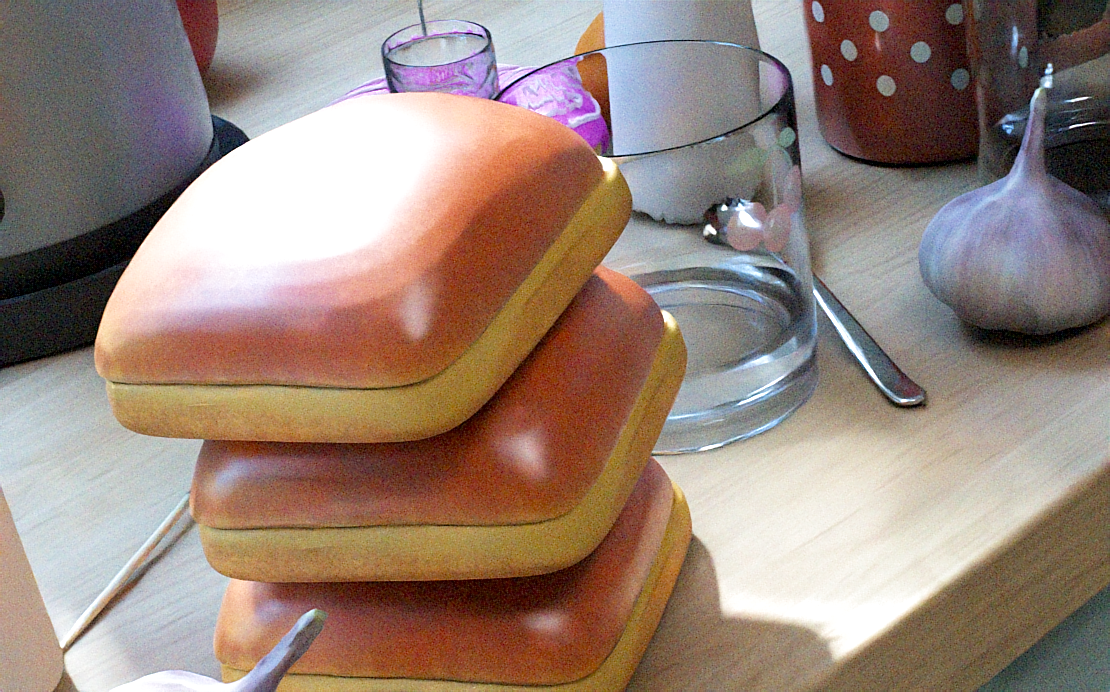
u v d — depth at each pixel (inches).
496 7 41.51
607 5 31.74
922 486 25.59
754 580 24.48
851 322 28.59
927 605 23.68
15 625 23.62
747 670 23.08
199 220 22.03
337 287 20.73
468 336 20.70
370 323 20.54
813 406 27.51
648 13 31.20
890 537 24.79
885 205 32.04
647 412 22.97
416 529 21.79
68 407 30.29
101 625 25.54
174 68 32.99
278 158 22.39
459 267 20.84
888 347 28.49
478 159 21.62
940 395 27.27
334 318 20.66
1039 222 27.39
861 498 25.57
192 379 21.57
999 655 24.71
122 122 31.99
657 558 24.01
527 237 21.42
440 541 21.72
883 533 24.88
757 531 25.30
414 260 20.76
